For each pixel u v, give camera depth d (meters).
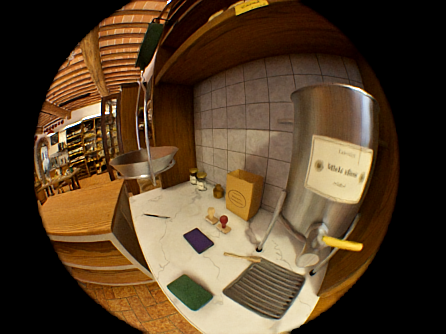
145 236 0.311
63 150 1.608
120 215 0.490
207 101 0.569
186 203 0.531
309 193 0.134
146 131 0.225
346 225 0.081
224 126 0.529
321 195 0.113
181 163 0.708
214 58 0.317
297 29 0.077
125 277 0.374
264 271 0.213
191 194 0.610
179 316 0.249
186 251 0.280
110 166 1.758
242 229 0.369
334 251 0.097
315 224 0.115
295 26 0.070
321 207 0.112
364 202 0.094
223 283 0.178
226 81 0.444
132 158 0.401
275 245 0.276
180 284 0.151
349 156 0.073
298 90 0.124
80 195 0.419
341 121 0.073
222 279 0.190
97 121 2.811
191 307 0.093
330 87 0.068
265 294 0.125
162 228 0.365
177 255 0.261
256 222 0.395
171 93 0.549
